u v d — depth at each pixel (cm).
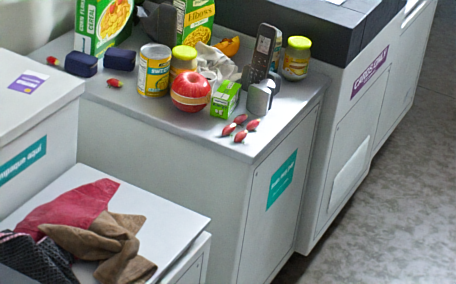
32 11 236.7
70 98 196.4
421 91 391.2
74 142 205.0
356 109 271.7
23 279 144.9
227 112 221.3
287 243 265.3
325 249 292.7
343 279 281.5
